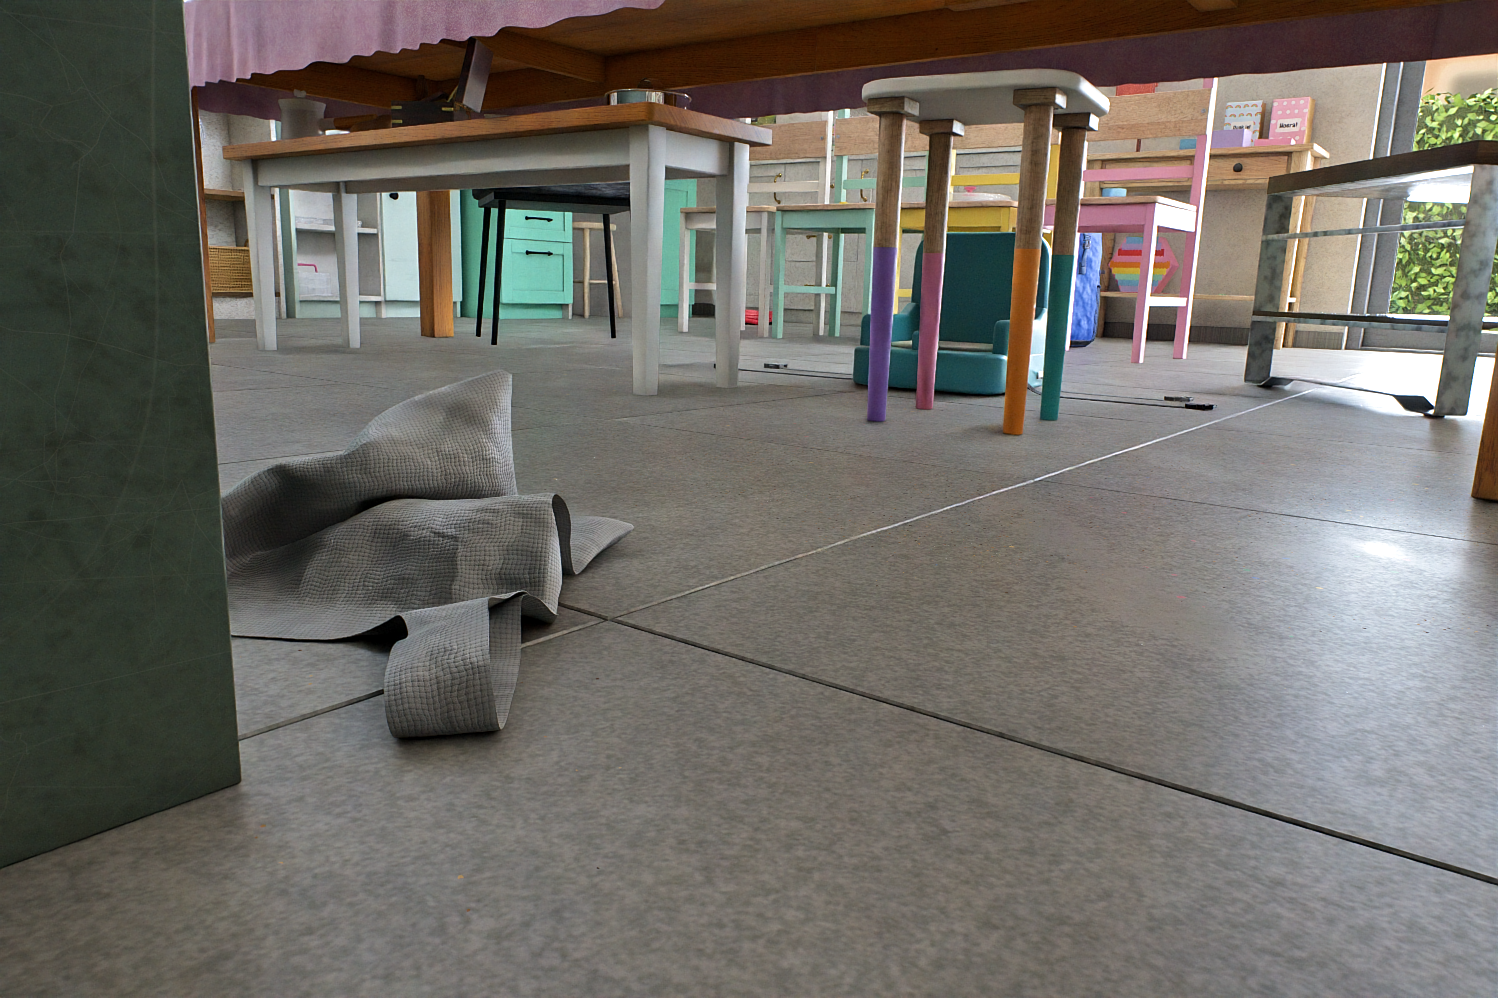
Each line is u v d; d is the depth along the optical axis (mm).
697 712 456
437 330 3090
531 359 2399
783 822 365
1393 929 313
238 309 3897
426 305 3087
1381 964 297
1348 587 689
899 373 1937
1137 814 378
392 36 1832
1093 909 319
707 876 330
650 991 276
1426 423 1668
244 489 607
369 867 329
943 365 1885
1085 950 299
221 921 299
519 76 2767
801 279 5223
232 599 580
